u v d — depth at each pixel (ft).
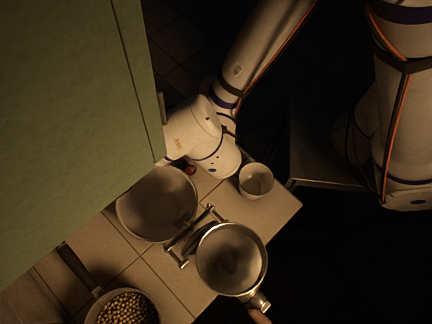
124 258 2.628
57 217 0.928
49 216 0.893
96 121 0.755
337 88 7.149
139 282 2.559
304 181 3.193
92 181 0.931
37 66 0.540
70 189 0.876
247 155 3.063
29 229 0.865
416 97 1.462
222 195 2.888
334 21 7.986
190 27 7.674
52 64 0.559
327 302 5.337
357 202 6.079
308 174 3.187
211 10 7.935
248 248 2.010
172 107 2.206
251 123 6.674
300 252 5.649
